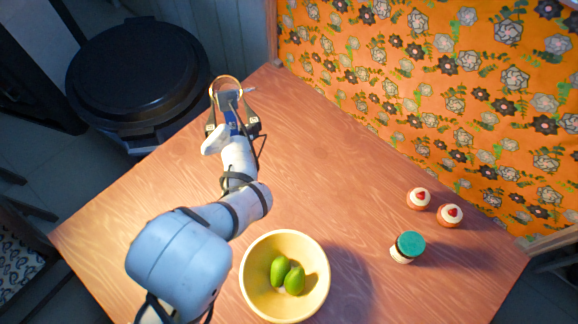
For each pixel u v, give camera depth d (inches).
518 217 42.11
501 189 41.01
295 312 38.06
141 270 15.40
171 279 15.19
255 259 40.68
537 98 30.86
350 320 40.48
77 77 55.84
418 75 38.40
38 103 74.35
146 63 57.04
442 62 35.17
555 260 65.87
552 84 29.21
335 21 41.85
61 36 71.02
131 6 94.11
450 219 43.25
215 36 72.28
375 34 38.84
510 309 68.23
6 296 51.12
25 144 83.31
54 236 44.53
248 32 62.48
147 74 56.07
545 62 28.46
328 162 49.21
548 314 67.91
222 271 15.69
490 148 38.12
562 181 34.65
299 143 50.51
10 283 50.73
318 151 49.96
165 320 16.60
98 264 43.06
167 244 15.50
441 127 41.13
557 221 38.40
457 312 40.93
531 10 26.72
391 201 46.75
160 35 59.69
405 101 42.45
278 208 46.25
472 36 31.24
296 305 39.04
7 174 74.09
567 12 25.26
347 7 39.12
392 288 42.01
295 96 54.09
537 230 41.36
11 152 82.37
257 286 39.92
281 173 48.44
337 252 43.81
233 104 30.83
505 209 42.74
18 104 75.70
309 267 41.19
